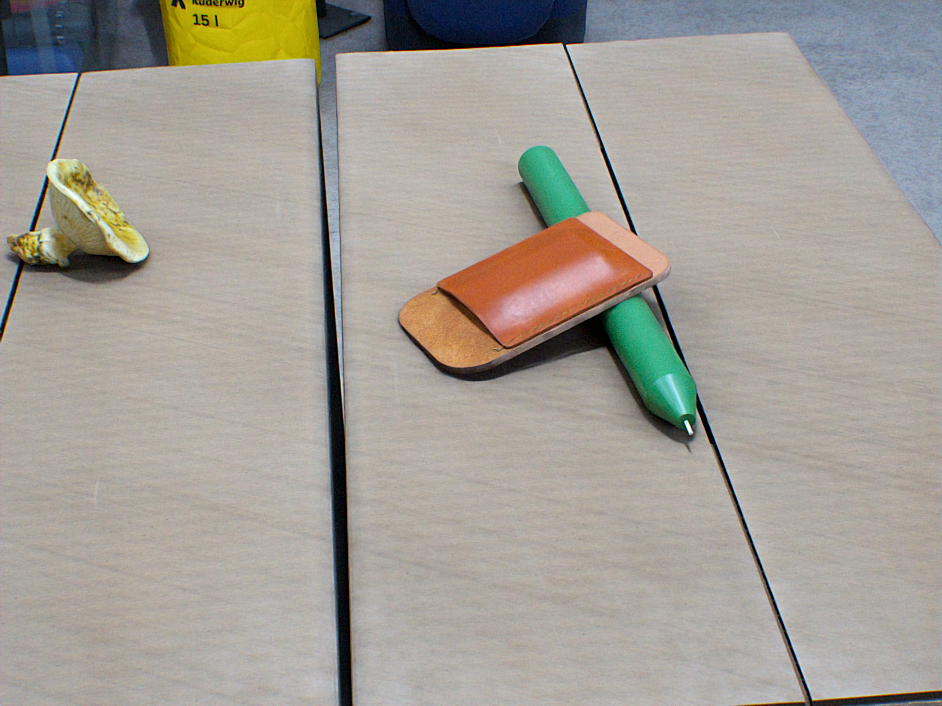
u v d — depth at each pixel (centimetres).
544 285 66.1
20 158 83.7
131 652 50.8
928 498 57.0
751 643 50.7
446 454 59.7
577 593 52.8
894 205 76.9
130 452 60.3
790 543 55.0
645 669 49.7
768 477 58.3
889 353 65.4
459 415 61.9
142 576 54.0
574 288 66.0
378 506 57.0
